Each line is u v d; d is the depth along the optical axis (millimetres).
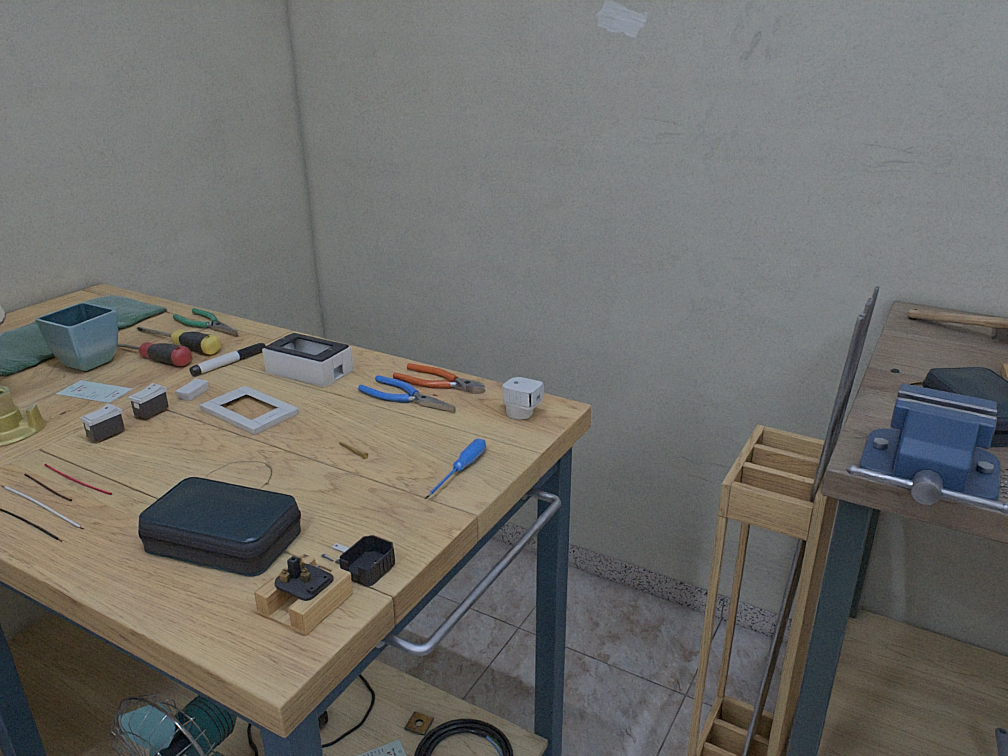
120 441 1110
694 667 1895
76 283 1676
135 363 1344
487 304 2042
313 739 785
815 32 1449
